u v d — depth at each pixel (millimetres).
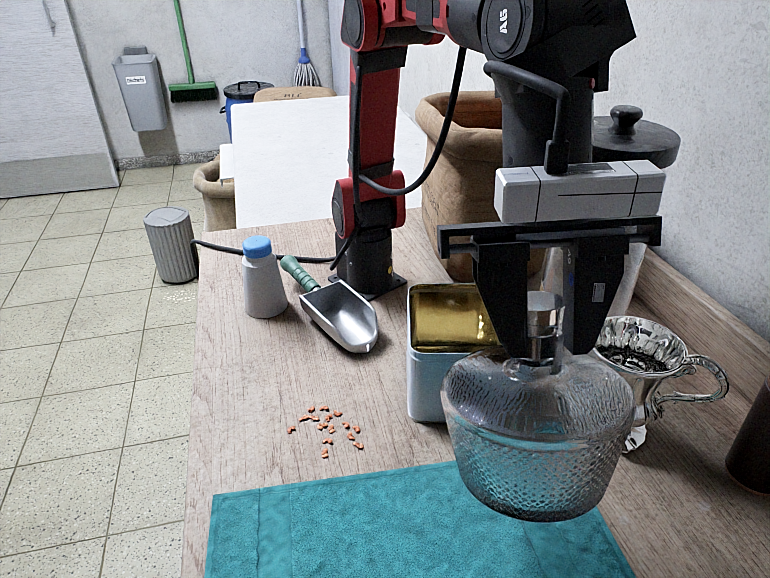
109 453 1691
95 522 1500
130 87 3109
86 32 3115
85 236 2830
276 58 3425
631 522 522
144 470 1638
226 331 766
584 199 312
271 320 786
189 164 3626
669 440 602
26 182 3187
